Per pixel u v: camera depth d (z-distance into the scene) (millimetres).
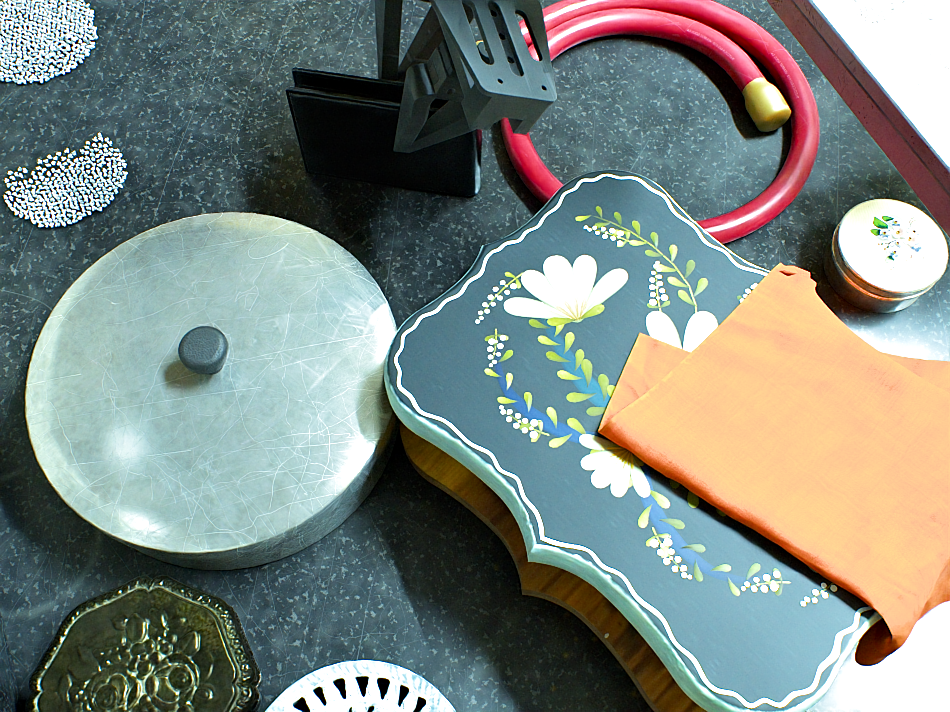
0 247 561
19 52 621
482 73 415
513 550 469
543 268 460
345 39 633
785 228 573
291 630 469
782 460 408
